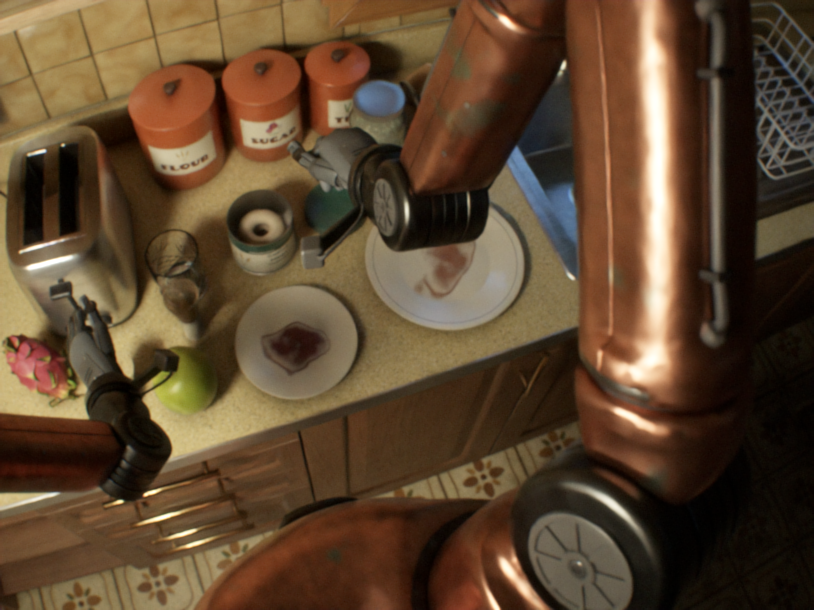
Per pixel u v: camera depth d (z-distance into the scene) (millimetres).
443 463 1724
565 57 383
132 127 1210
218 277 1107
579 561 348
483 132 424
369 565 496
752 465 1951
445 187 476
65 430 595
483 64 386
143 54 1111
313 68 1152
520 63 375
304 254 564
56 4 709
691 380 299
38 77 1051
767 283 1522
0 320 1042
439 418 1379
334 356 1046
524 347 1088
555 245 1171
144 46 1098
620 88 284
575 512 345
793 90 1445
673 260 287
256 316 1063
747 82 272
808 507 1888
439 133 445
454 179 464
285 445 1190
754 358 2128
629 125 284
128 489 659
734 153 276
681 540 321
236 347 1030
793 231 1234
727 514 353
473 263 1142
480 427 1544
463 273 1131
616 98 287
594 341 329
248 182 1200
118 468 648
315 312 1080
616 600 339
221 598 487
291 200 1186
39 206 1005
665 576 315
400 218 508
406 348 1070
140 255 1118
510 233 1159
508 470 1916
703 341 295
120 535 1322
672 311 293
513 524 384
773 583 1773
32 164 989
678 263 286
